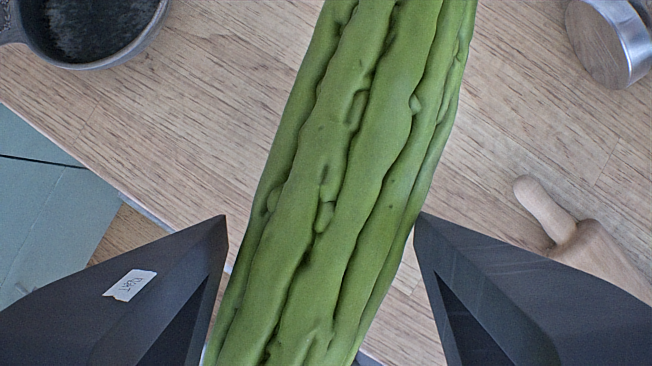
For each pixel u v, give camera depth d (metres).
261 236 0.128
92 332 0.076
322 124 0.119
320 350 0.123
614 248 0.336
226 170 0.386
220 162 0.386
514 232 0.375
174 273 0.105
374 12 0.118
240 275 0.130
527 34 0.382
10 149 0.694
